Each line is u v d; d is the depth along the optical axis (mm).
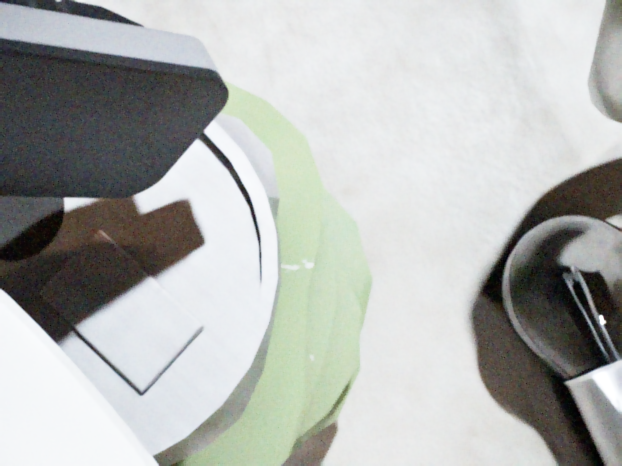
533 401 181
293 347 151
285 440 149
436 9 199
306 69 199
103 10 127
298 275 154
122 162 131
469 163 191
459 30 197
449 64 196
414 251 189
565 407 180
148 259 151
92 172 130
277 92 199
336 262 167
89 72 114
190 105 127
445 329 185
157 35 123
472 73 195
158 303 148
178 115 128
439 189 191
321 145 195
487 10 197
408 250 189
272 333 150
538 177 189
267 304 145
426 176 192
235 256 149
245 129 157
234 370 143
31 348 125
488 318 185
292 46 201
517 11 196
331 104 197
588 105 191
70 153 124
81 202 154
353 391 185
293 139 158
